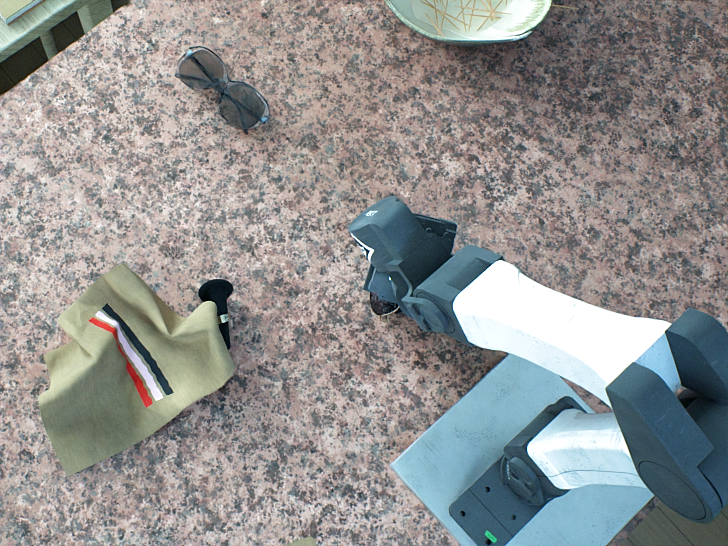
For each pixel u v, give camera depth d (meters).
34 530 0.987
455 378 1.039
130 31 1.180
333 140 1.132
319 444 1.016
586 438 0.754
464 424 1.011
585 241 1.091
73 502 0.996
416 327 1.058
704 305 1.066
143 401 1.017
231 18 1.187
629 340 0.628
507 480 0.973
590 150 1.128
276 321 1.060
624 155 1.126
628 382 0.596
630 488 0.989
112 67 1.164
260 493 1.000
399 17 1.112
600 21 1.186
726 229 1.096
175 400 1.010
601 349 0.634
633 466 0.691
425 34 1.104
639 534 1.717
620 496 0.987
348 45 1.174
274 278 1.076
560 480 0.831
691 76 1.161
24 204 1.105
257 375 1.040
